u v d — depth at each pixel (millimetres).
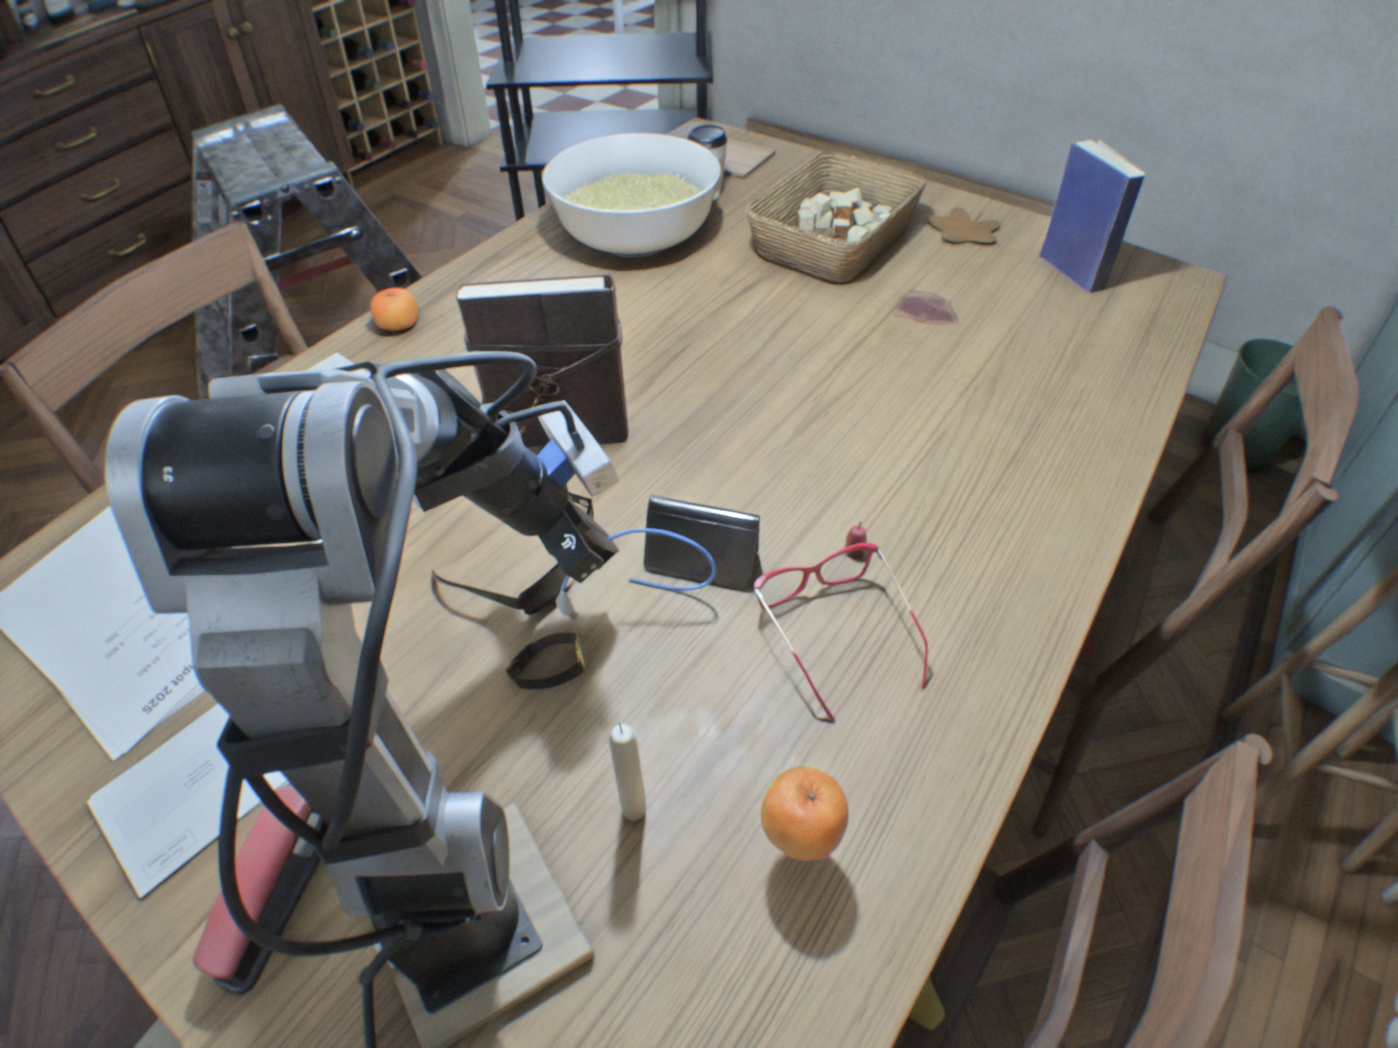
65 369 955
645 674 728
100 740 683
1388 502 1220
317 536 301
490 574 809
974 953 832
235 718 311
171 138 2228
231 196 1358
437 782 424
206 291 1094
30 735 687
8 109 1829
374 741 342
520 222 1296
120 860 608
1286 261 1811
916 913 586
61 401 961
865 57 2134
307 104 2543
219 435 282
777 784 572
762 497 874
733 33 2314
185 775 660
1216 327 2013
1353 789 1379
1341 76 1511
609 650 746
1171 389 990
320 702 305
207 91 2256
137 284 1014
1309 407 896
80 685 720
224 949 528
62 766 667
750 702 708
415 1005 533
